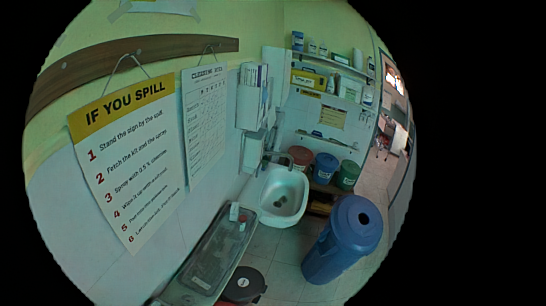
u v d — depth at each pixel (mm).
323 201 1893
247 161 862
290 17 1329
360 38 1029
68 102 159
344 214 981
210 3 355
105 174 225
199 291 479
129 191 278
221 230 720
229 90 584
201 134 461
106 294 223
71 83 145
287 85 985
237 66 585
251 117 657
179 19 292
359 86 1217
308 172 1843
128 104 237
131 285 317
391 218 1382
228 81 559
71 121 156
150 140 302
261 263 1441
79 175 193
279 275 1307
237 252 618
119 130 235
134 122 258
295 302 1009
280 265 1401
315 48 1290
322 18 1161
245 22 580
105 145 217
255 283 937
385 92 2778
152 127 298
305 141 1911
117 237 277
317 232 1674
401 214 1041
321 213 1752
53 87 119
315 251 1146
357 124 1523
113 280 258
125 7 168
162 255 439
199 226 636
